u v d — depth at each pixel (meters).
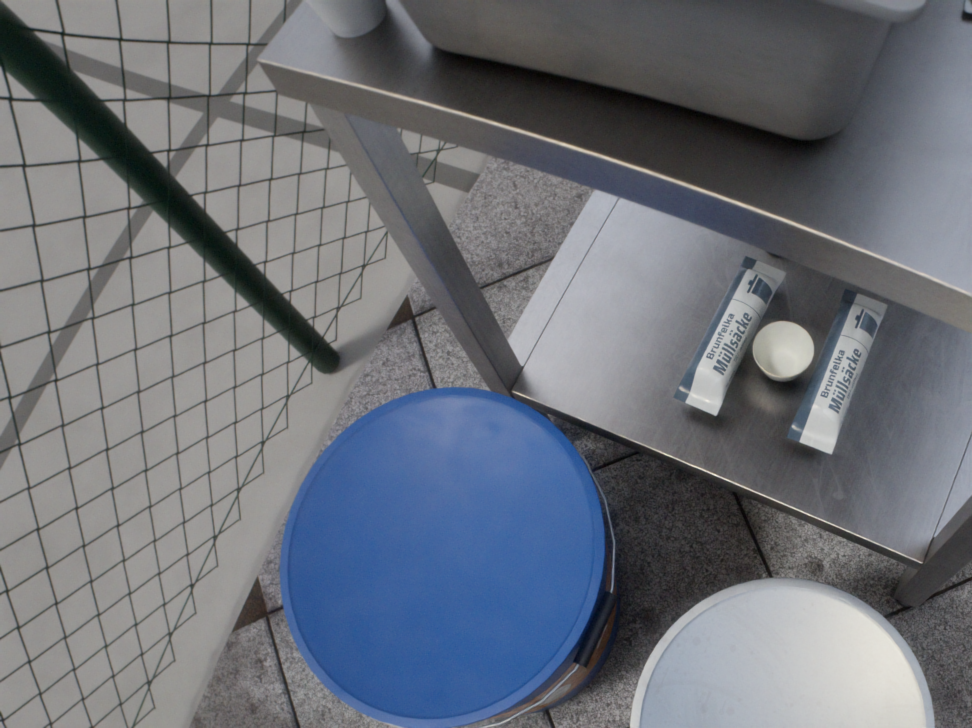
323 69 0.515
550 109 0.508
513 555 0.925
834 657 0.961
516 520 0.933
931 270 0.490
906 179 0.504
